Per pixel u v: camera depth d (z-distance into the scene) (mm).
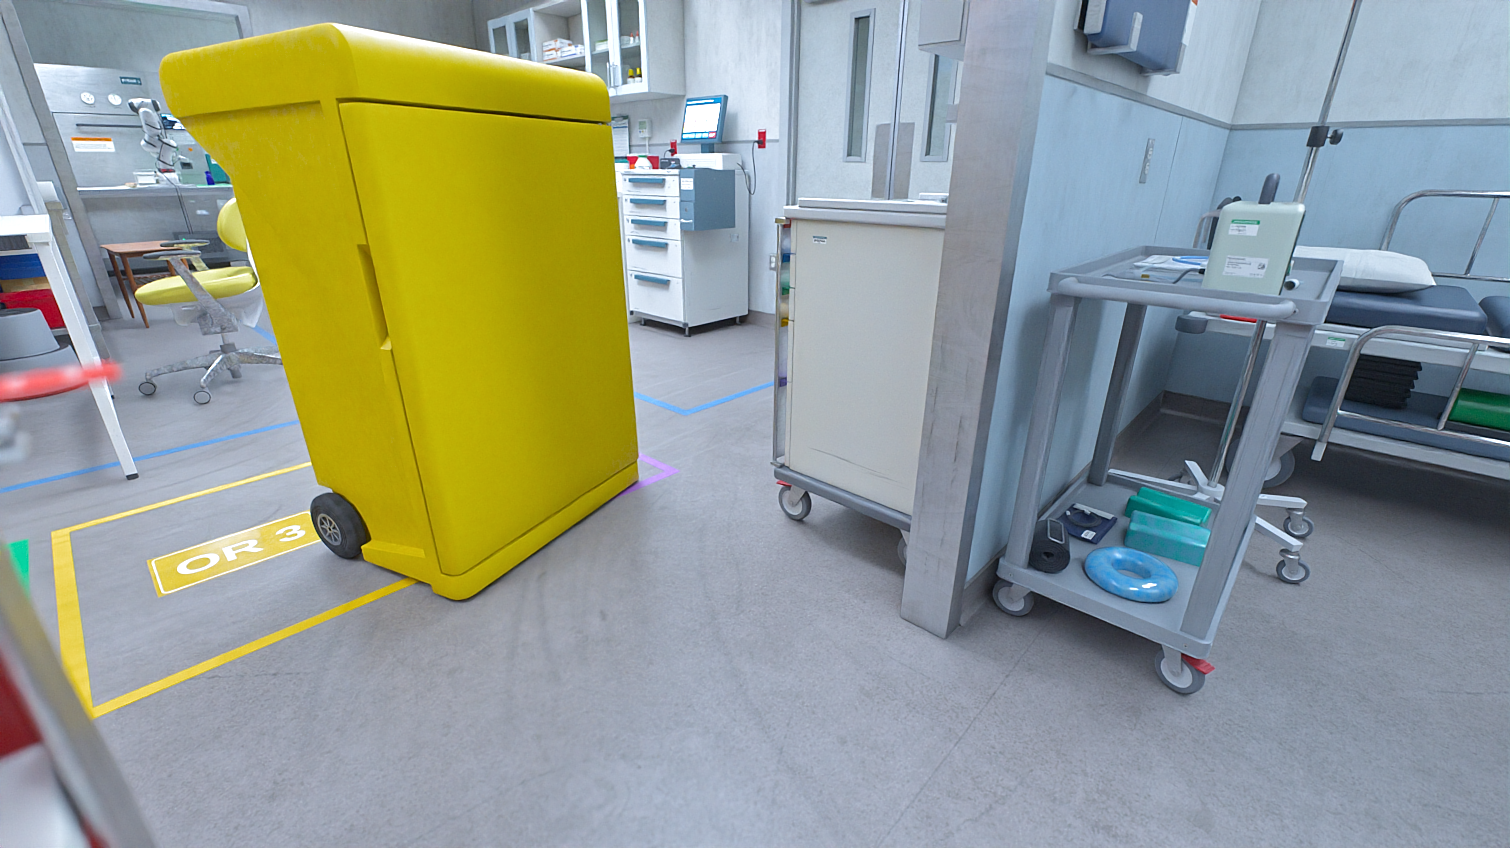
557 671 1430
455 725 1289
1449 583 1740
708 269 4237
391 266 1331
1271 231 1066
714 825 1094
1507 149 2083
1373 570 1798
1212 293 1107
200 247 6266
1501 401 1814
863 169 3795
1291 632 1555
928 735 1271
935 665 1452
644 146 4940
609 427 2089
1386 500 2186
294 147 1349
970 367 1298
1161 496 1791
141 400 3092
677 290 4149
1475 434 1856
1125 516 1802
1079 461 2112
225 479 2305
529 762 1209
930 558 1495
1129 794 1149
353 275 1406
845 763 1210
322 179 1344
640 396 3167
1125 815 1111
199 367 3248
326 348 1573
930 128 3494
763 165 4211
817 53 3791
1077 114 1314
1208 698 1359
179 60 1397
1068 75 1223
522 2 5503
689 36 4341
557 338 1806
